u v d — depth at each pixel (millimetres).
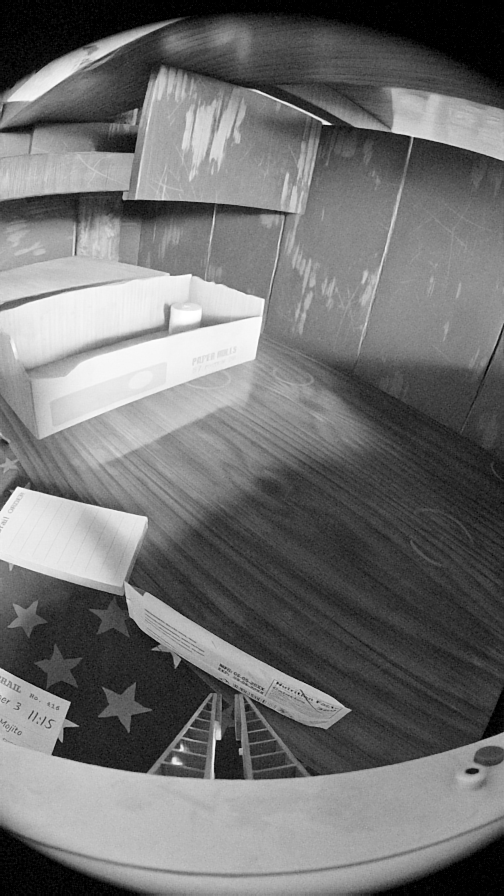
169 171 363
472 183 392
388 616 285
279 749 101
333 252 588
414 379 587
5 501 306
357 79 250
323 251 599
